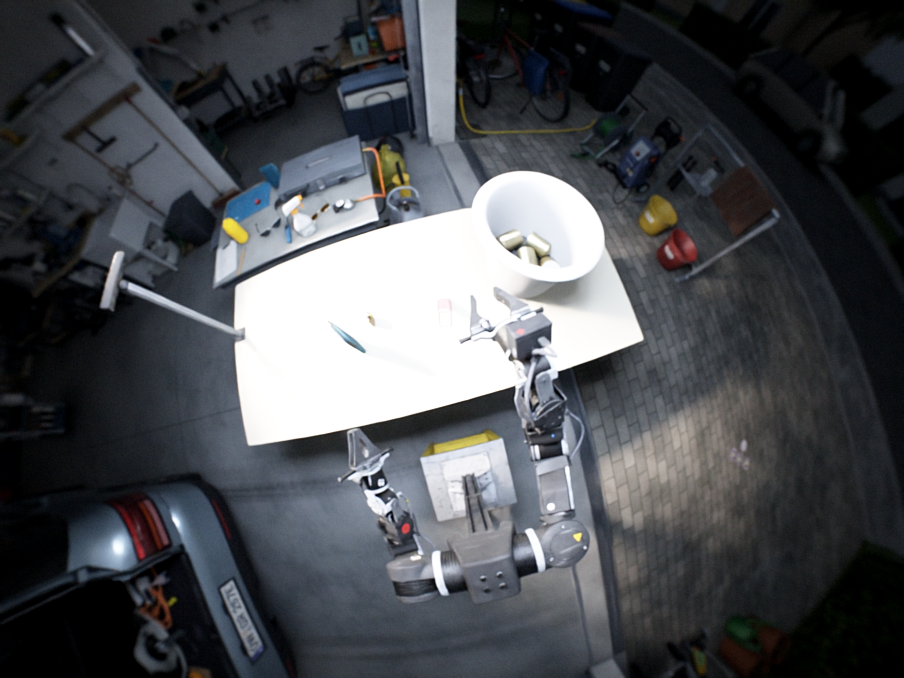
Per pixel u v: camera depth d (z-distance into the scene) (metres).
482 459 1.116
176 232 1.600
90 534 0.408
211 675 0.538
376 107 1.803
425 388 0.933
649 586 1.261
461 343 0.498
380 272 1.030
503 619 1.265
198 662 0.552
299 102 2.507
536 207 0.856
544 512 0.454
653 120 2.496
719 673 0.911
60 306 1.313
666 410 1.608
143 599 0.613
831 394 1.555
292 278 1.030
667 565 1.297
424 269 1.031
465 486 0.952
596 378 1.670
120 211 1.128
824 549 1.107
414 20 0.968
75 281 1.151
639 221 1.951
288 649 0.884
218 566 0.818
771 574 1.132
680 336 1.736
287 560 1.350
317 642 1.158
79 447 1.398
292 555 1.364
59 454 1.347
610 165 2.141
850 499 1.208
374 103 1.764
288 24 1.638
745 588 1.133
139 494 0.694
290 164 1.125
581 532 0.403
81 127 0.632
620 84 1.932
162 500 0.759
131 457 1.436
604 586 1.299
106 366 1.648
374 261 1.041
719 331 1.748
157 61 1.271
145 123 0.891
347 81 1.526
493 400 1.645
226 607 0.703
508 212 0.880
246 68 1.907
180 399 1.603
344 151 1.129
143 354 1.689
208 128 2.203
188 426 1.553
